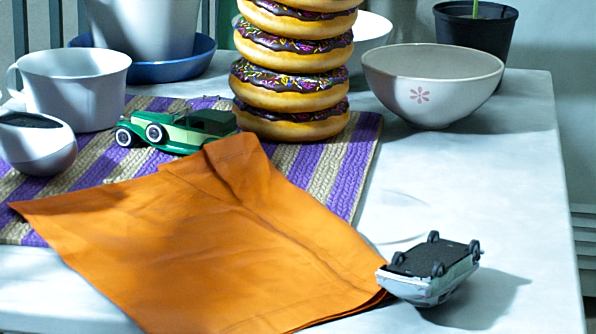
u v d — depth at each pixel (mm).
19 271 831
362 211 948
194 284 813
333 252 850
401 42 2720
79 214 909
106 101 1089
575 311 796
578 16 2191
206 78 1283
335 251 851
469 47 1232
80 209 918
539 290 824
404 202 968
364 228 917
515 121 1173
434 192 991
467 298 810
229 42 1745
